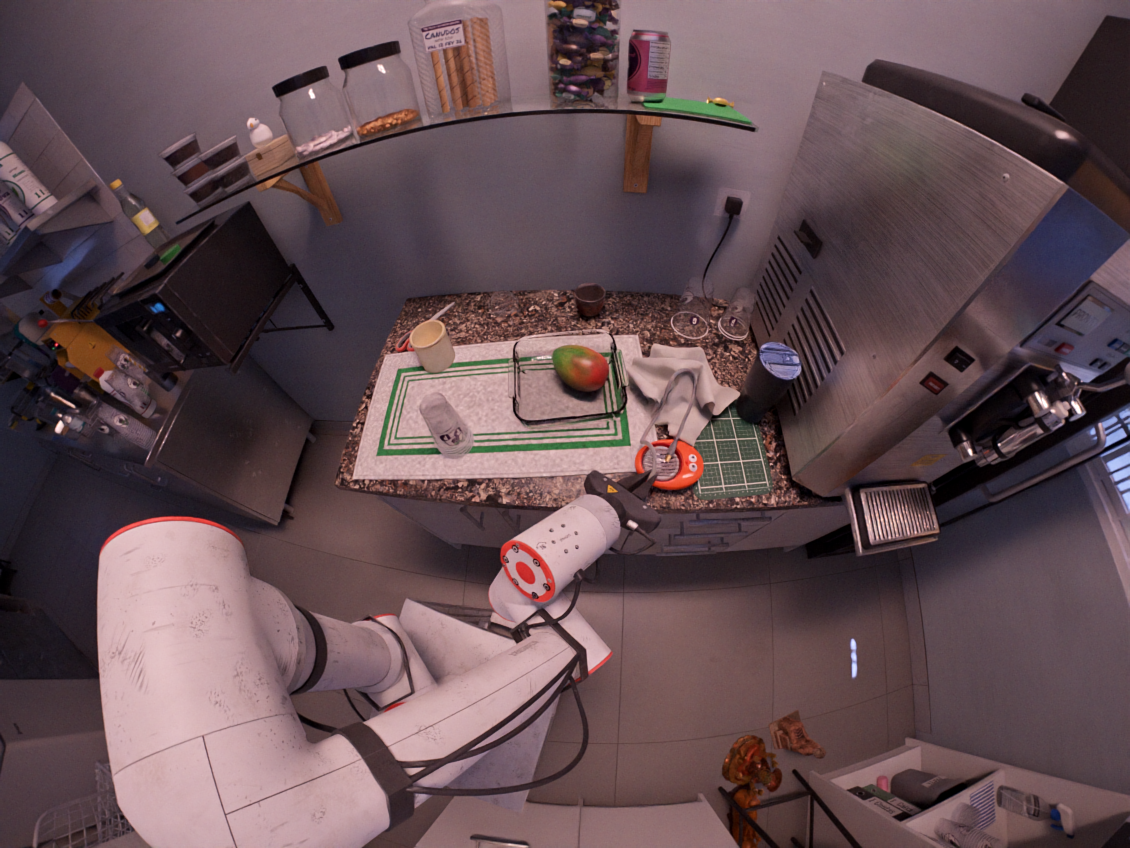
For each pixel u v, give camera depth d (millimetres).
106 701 55
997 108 133
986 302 203
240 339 639
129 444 689
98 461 1014
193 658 95
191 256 446
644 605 1322
